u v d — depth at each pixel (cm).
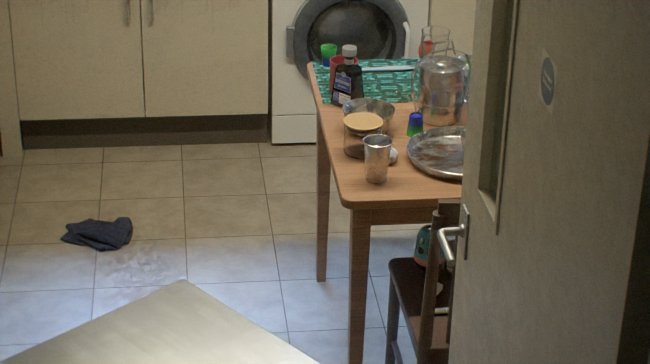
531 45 214.0
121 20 494.7
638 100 167.4
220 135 527.7
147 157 517.2
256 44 505.6
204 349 243.7
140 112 512.5
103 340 245.4
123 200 486.1
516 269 228.5
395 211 340.1
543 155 209.7
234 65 508.4
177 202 485.9
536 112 212.7
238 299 429.7
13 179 498.3
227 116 524.4
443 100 368.3
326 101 385.0
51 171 504.8
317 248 434.2
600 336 185.6
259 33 503.7
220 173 507.0
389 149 337.2
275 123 523.3
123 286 434.7
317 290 435.7
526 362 224.4
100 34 496.2
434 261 313.4
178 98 511.8
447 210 306.6
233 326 250.6
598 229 184.7
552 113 204.1
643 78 165.4
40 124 516.2
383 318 422.1
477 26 249.3
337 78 378.1
